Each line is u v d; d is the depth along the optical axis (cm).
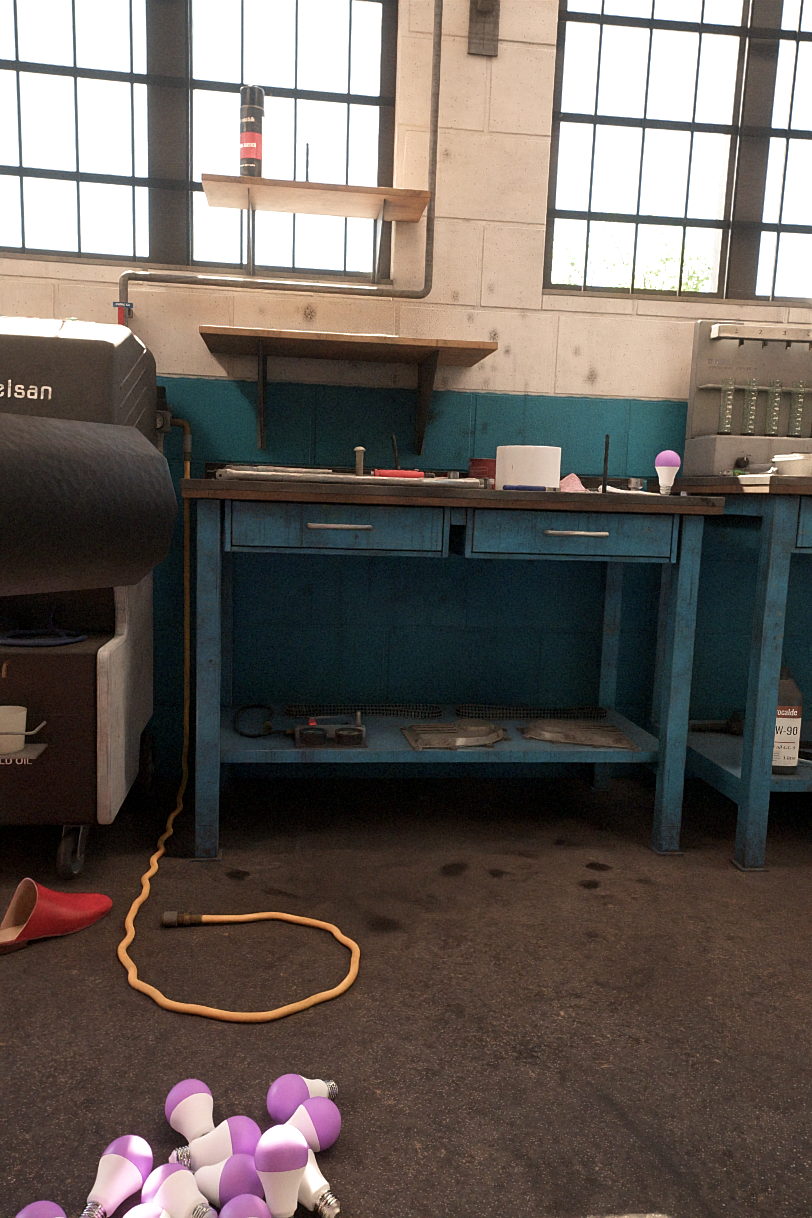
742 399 263.9
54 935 174.8
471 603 274.0
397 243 258.0
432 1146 123.1
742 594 283.7
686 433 266.5
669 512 212.2
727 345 261.3
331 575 268.0
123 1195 110.3
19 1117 126.5
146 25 250.2
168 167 255.4
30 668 190.2
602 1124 128.6
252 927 181.6
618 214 268.0
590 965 171.5
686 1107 133.0
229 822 237.7
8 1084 133.2
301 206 246.8
